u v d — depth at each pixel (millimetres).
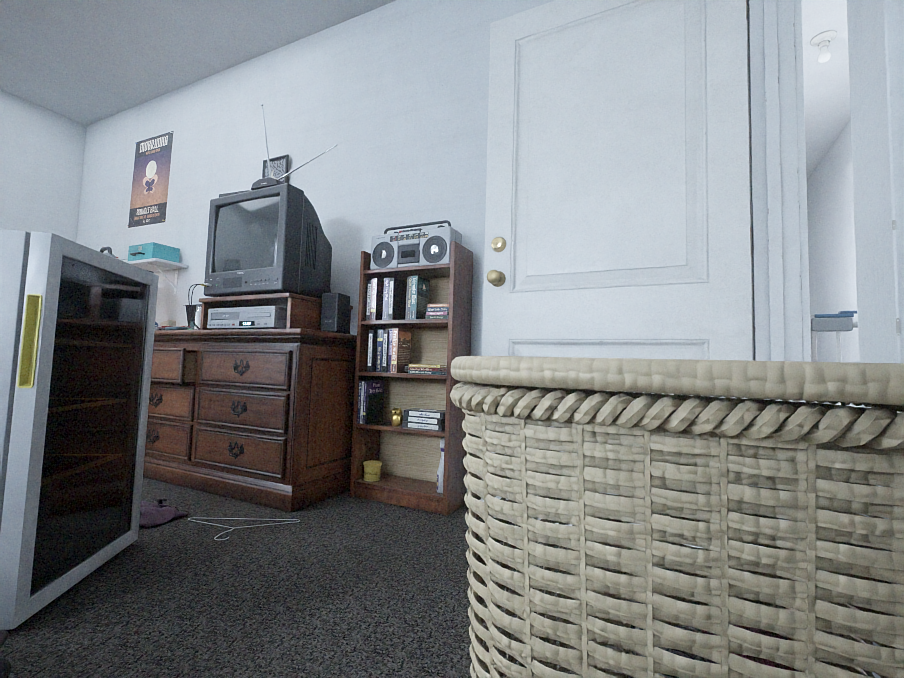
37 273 959
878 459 172
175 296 2944
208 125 2928
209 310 2028
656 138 1524
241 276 1926
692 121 1482
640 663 208
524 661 237
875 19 519
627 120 1574
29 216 3329
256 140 2704
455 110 2090
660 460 210
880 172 509
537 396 228
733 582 193
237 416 1885
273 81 2676
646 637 208
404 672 842
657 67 1541
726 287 1392
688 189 1470
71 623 963
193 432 2024
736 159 1406
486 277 1776
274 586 1147
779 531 185
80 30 2582
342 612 1037
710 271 1415
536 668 230
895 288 477
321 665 854
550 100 1713
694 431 198
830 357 3658
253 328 1943
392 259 1954
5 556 915
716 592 196
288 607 1051
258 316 1879
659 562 208
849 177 3257
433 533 1540
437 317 1836
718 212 1418
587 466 224
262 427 1819
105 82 3068
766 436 187
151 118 3237
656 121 1529
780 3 1426
